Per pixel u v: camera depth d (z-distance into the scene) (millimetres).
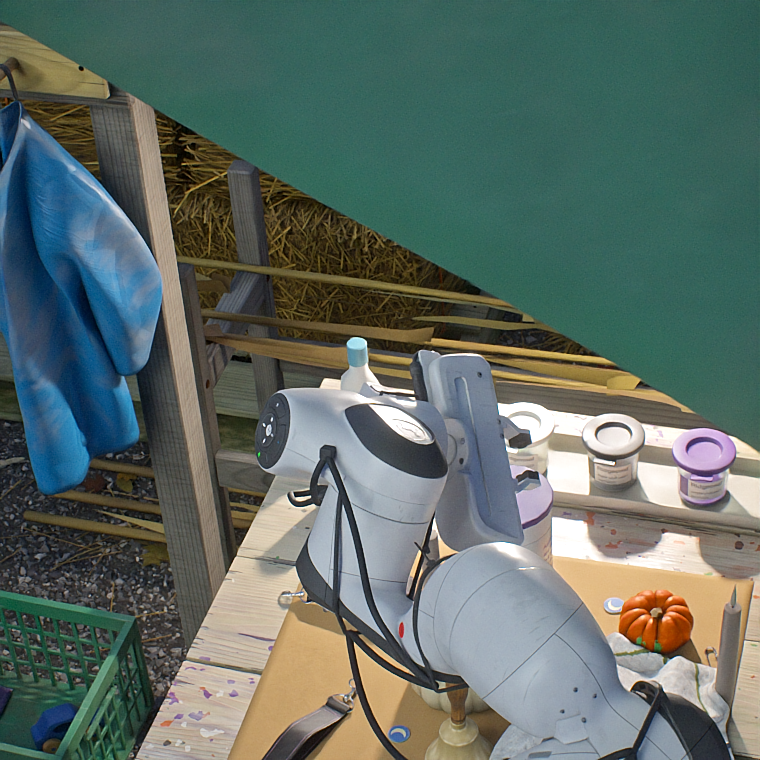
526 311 882
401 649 1607
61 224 2558
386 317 3702
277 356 3207
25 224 2592
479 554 1544
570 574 2475
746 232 872
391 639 1612
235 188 3341
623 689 1477
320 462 1727
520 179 939
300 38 1052
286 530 2574
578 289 882
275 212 3634
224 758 2279
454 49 1012
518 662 1449
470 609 1504
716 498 2547
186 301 3124
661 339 847
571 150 942
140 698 3351
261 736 2302
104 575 3598
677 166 914
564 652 1442
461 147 965
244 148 1007
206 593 3107
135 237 2625
